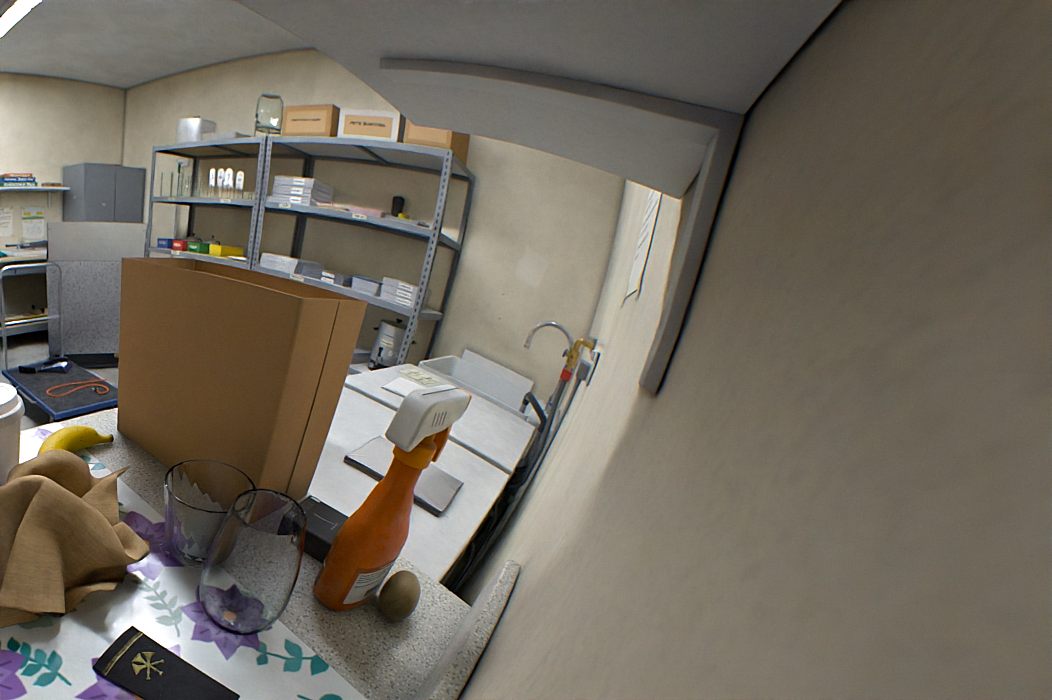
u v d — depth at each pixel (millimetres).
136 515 483
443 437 301
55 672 320
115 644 336
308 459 479
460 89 143
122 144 3583
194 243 2909
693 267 65
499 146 1224
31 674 317
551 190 1121
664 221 128
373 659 335
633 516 100
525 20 51
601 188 872
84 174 3241
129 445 612
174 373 489
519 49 71
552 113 107
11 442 448
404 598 343
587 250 1114
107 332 3238
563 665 101
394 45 125
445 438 301
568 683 88
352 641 352
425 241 1896
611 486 149
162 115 3019
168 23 1673
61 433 548
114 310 3132
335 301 341
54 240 2708
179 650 342
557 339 1473
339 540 350
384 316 2344
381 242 2137
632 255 300
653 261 161
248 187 2741
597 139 100
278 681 319
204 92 2559
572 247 1181
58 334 3175
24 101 2817
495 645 232
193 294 415
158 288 455
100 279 2957
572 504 241
